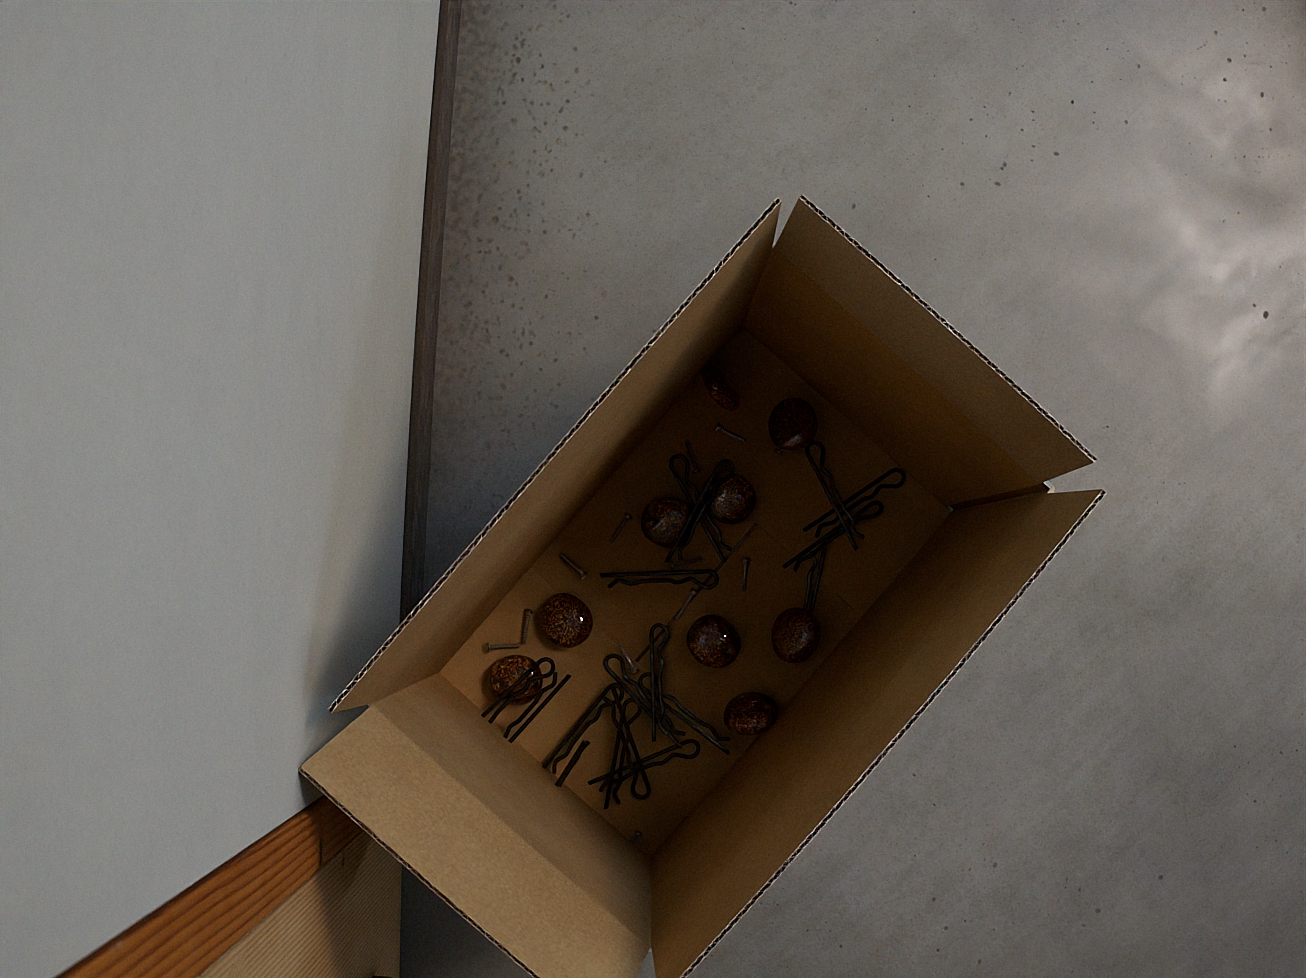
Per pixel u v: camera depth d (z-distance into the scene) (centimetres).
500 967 136.2
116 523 57.4
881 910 136.4
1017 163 138.8
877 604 134.3
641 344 138.2
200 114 64.7
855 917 136.3
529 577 136.8
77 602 53.4
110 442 56.3
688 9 139.3
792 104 139.0
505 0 139.4
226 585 74.0
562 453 93.0
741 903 91.3
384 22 105.9
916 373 103.5
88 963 54.1
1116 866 136.5
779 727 129.4
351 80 96.4
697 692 136.8
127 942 58.3
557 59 139.2
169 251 62.0
